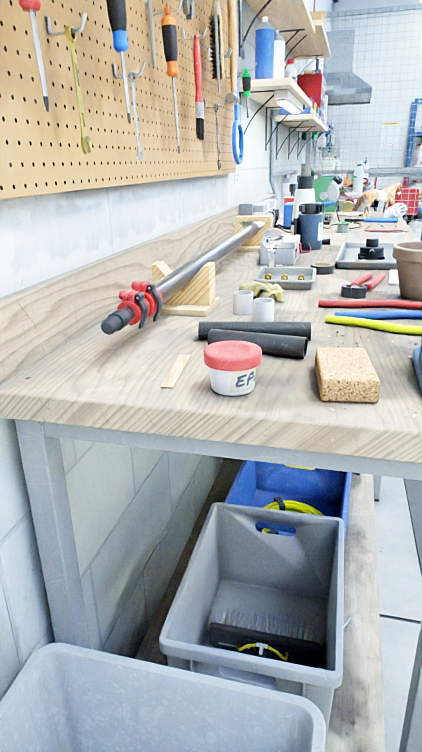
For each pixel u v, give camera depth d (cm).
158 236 120.3
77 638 83.0
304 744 65.5
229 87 165.7
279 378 66.0
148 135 105.2
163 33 98.8
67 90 75.2
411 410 56.7
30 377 68.0
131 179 98.9
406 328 80.5
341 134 673.0
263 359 72.4
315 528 116.7
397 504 187.7
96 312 90.0
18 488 75.0
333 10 626.4
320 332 83.1
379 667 105.6
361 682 102.7
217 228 166.0
